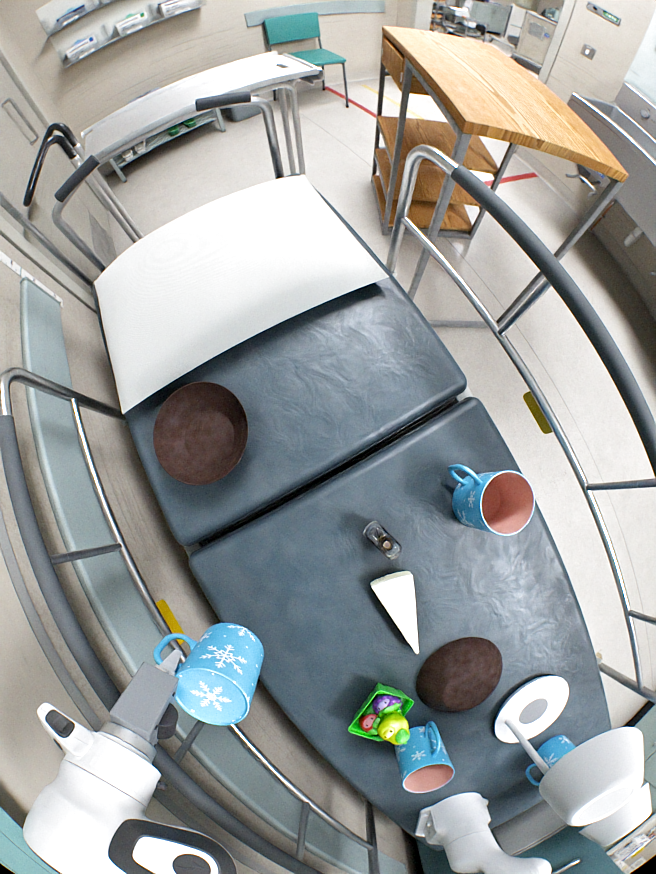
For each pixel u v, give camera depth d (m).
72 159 0.574
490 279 1.435
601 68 0.541
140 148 1.570
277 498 0.576
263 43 1.317
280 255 0.518
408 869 0.319
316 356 0.601
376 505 0.546
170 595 0.660
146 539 0.704
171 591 0.674
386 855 0.348
